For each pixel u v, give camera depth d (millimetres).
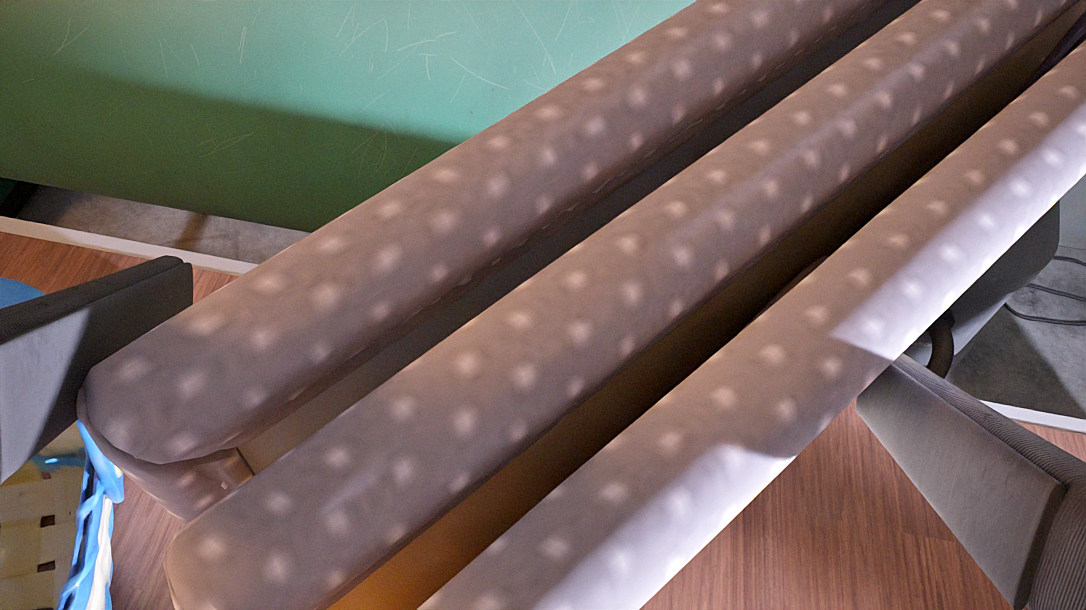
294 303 82
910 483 509
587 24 830
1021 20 115
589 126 97
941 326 1321
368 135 896
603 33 831
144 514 446
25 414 71
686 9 109
